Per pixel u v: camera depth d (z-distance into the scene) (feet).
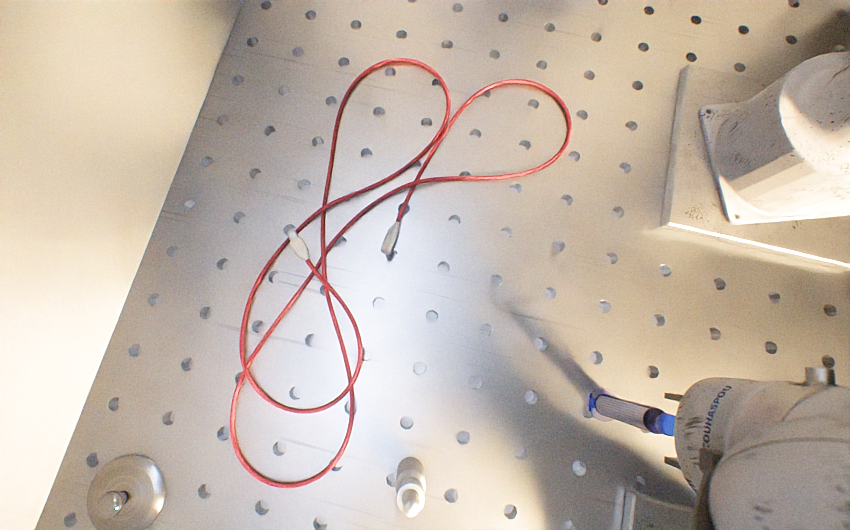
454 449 1.144
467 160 1.324
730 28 1.427
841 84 0.956
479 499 1.118
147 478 1.106
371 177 1.312
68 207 0.965
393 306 1.227
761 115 1.095
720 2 1.449
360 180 1.310
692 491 1.122
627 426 1.156
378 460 1.138
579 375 1.185
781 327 1.214
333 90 1.377
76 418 1.150
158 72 1.138
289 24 1.430
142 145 1.145
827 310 1.249
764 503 0.379
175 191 1.302
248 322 1.217
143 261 1.255
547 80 1.385
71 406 1.122
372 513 1.110
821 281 1.242
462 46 1.412
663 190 1.303
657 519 1.067
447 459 1.139
